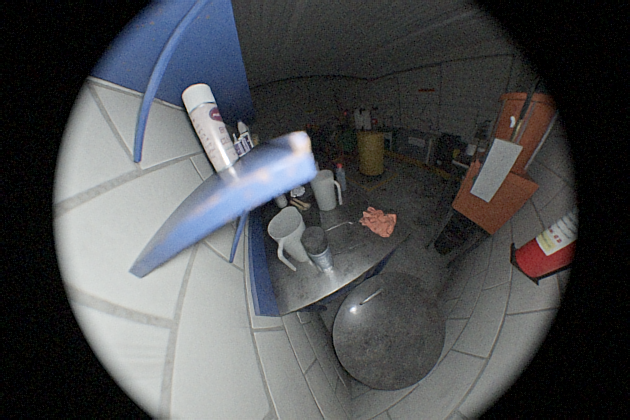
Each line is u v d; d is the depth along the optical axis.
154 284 0.055
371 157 1.999
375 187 2.135
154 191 0.099
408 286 0.349
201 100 0.104
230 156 0.202
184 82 0.090
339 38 0.834
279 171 0.072
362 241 0.455
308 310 0.498
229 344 0.104
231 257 0.246
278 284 0.393
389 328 0.255
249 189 0.069
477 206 0.371
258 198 0.075
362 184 2.312
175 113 0.149
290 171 0.075
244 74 0.201
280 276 0.419
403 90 1.915
